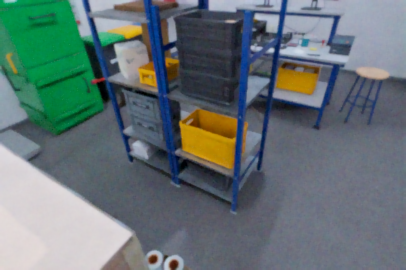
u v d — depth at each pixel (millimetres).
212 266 1630
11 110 3036
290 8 2890
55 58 2629
